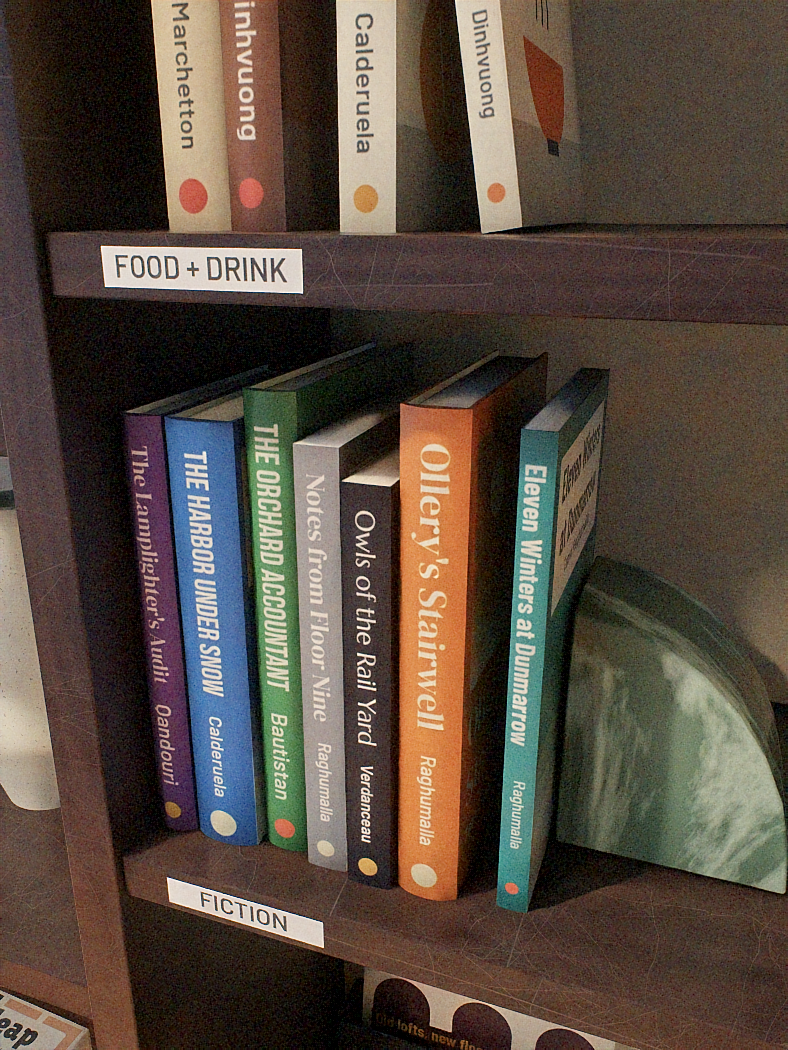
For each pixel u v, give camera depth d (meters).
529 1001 0.384
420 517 0.357
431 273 0.298
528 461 0.341
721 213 0.508
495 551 0.409
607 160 0.520
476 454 0.354
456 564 0.361
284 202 0.340
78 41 0.353
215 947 0.560
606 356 0.555
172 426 0.388
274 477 0.384
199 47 0.335
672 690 0.406
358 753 0.405
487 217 0.312
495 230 0.312
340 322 0.611
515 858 0.403
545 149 0.351
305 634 0.399
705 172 0.504
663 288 0.274
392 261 0.301
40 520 0.388
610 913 0.411
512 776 0.389
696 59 0.488
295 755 0.432
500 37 0.292
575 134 0.419
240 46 0.323
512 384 0.401
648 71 0.498
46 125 0.342
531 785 0.388
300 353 0.574
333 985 0.785
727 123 0.492
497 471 0.393
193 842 0.458
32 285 0.350
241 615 0.411
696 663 0.405
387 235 0.300
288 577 0.400
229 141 0.339
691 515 0.568
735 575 0.571
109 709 0.425
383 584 0.372
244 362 0.507
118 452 0.408
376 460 0.395
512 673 0.373
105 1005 0.485
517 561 0.356
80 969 0.505
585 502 0.437
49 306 0.355
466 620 0.372
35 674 0.589
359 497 0.362
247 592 0.412
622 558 0.593
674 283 0.272
